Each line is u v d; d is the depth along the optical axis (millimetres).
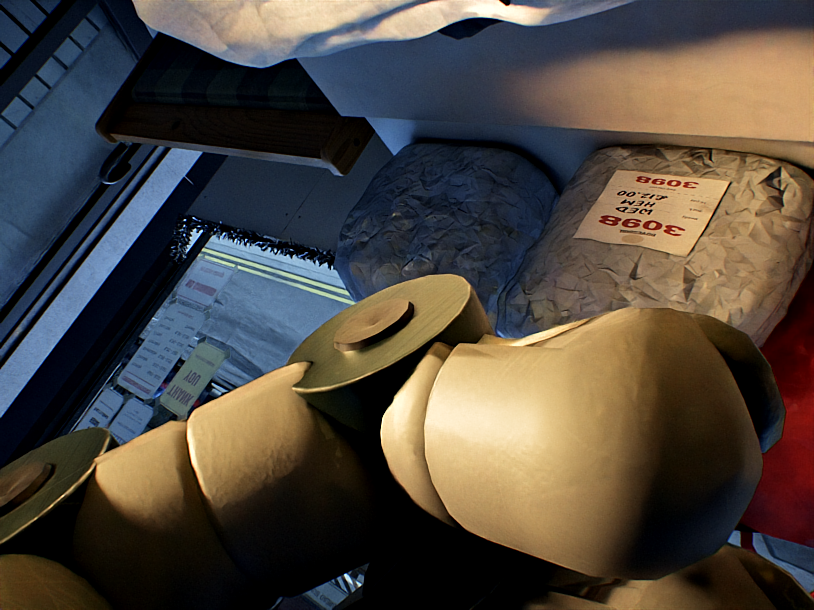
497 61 778
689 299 678
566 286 753
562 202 823
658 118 723
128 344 2358
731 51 608
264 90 1317
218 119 1414
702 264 685
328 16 575
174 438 51
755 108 647
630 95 716
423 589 53
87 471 51
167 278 2397
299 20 592
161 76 1596
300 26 605
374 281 945
